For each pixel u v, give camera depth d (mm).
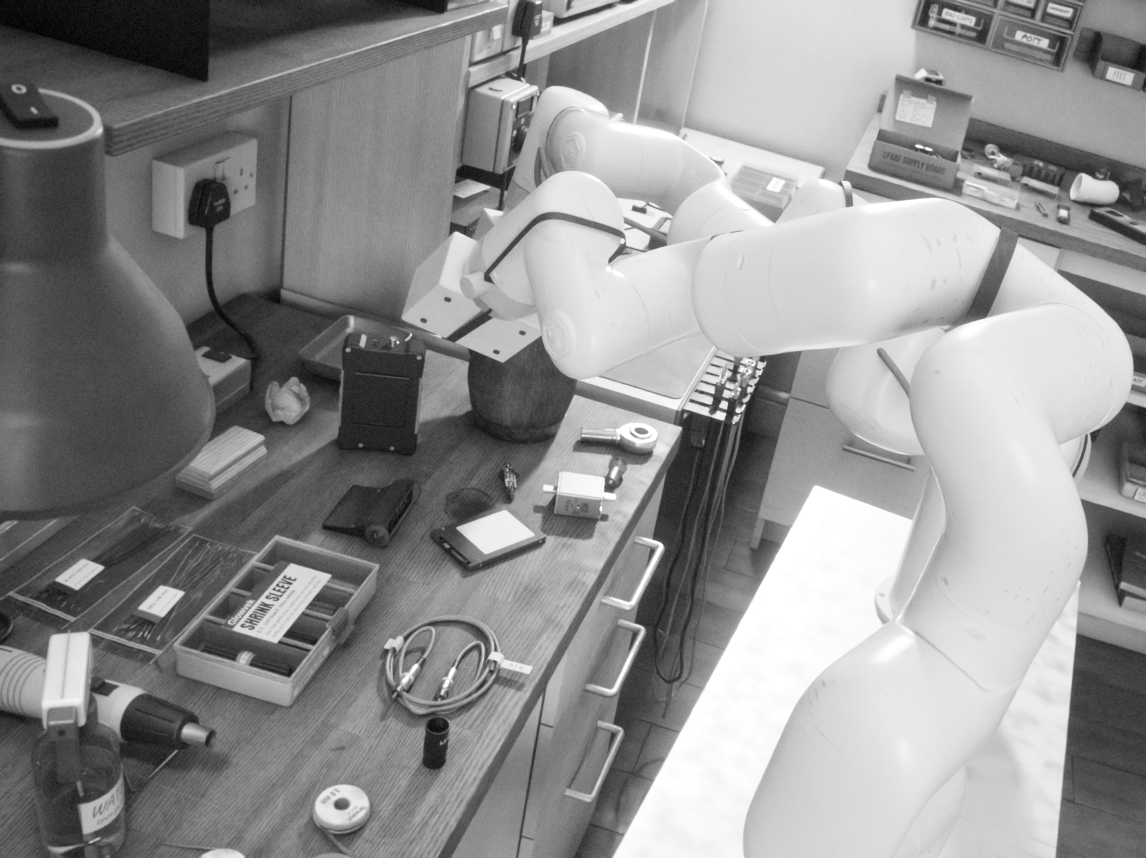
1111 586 2636
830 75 2680
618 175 1118
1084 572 2661
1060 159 2660
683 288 899
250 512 1145
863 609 1407
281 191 1561
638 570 1520
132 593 1007
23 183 412
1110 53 2548
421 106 1432
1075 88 2605
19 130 412
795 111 2727
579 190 863
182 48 845
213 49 928
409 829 870
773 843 693
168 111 788
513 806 1285
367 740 934
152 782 845
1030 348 632
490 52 1473
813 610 1381
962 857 1098
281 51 967
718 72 2717
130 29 846
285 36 1009
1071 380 647
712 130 2777
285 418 1286
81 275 443
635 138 1132
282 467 1222
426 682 1007
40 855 769
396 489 1198
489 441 1367
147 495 1126
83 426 444
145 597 1007
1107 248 2177
